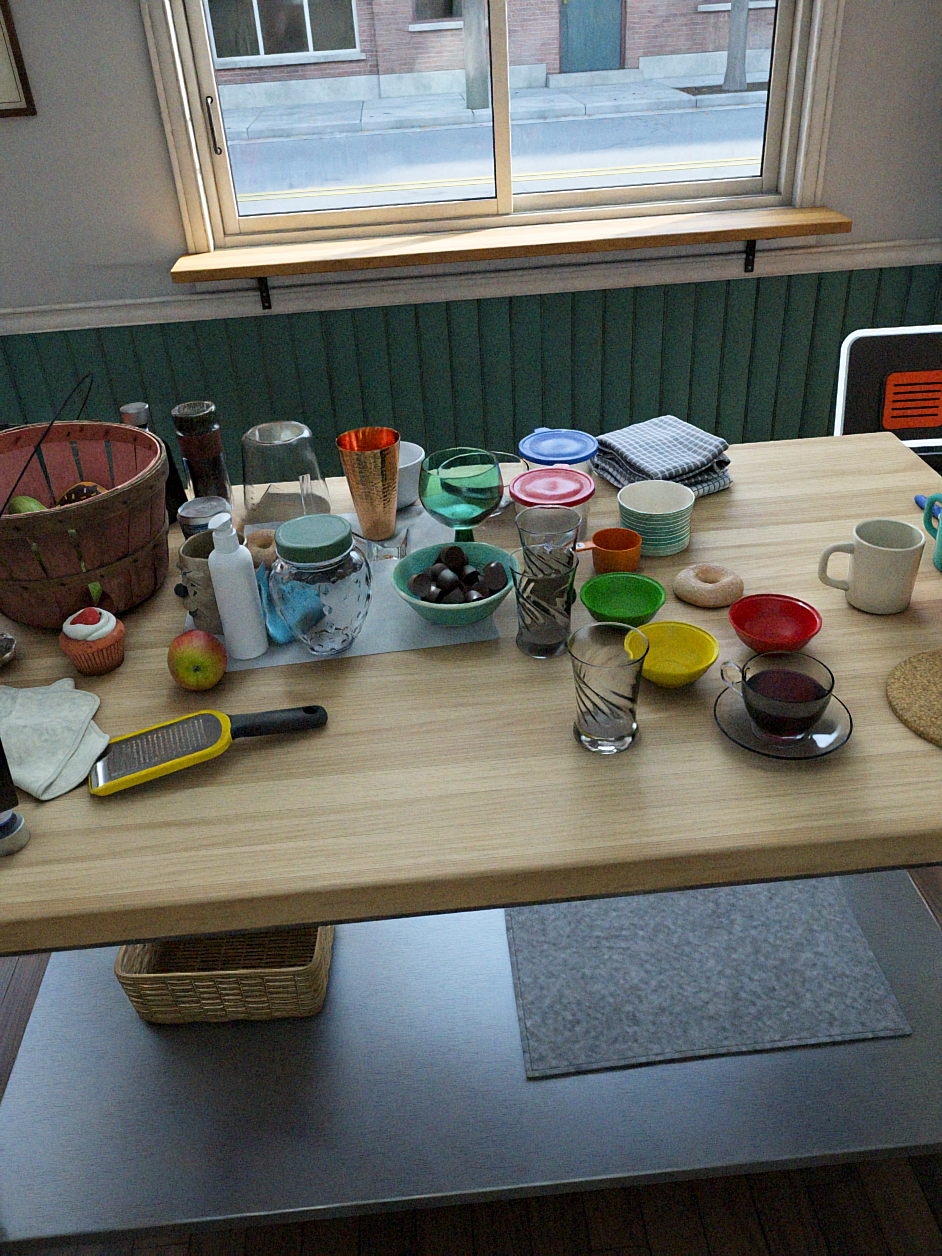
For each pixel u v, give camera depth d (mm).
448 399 3003
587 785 1002
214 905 908
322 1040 1471
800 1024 1445
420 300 2840
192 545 1268
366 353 2911
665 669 1149
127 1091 1420
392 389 2974
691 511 1368
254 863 938
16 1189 1311
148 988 1450
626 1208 1490
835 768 1003
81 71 2494
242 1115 1380
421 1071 1420
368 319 2860
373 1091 1399
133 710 1150
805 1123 1326
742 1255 1427
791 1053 1412
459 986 1536
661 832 942
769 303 2922
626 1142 1318
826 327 2973
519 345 2932
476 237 2700
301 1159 1323
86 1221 1272
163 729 1075
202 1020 1506
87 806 1017
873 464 1588
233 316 2823
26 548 1189
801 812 954
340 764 1050
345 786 1021
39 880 935
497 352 2939
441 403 3008
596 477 1605
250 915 918
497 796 996
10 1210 1289
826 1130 1317
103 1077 1440
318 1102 1390
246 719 1070
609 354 2967
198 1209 1276
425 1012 1501
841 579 1249
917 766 999
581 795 991
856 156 2736
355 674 1185
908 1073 1377
